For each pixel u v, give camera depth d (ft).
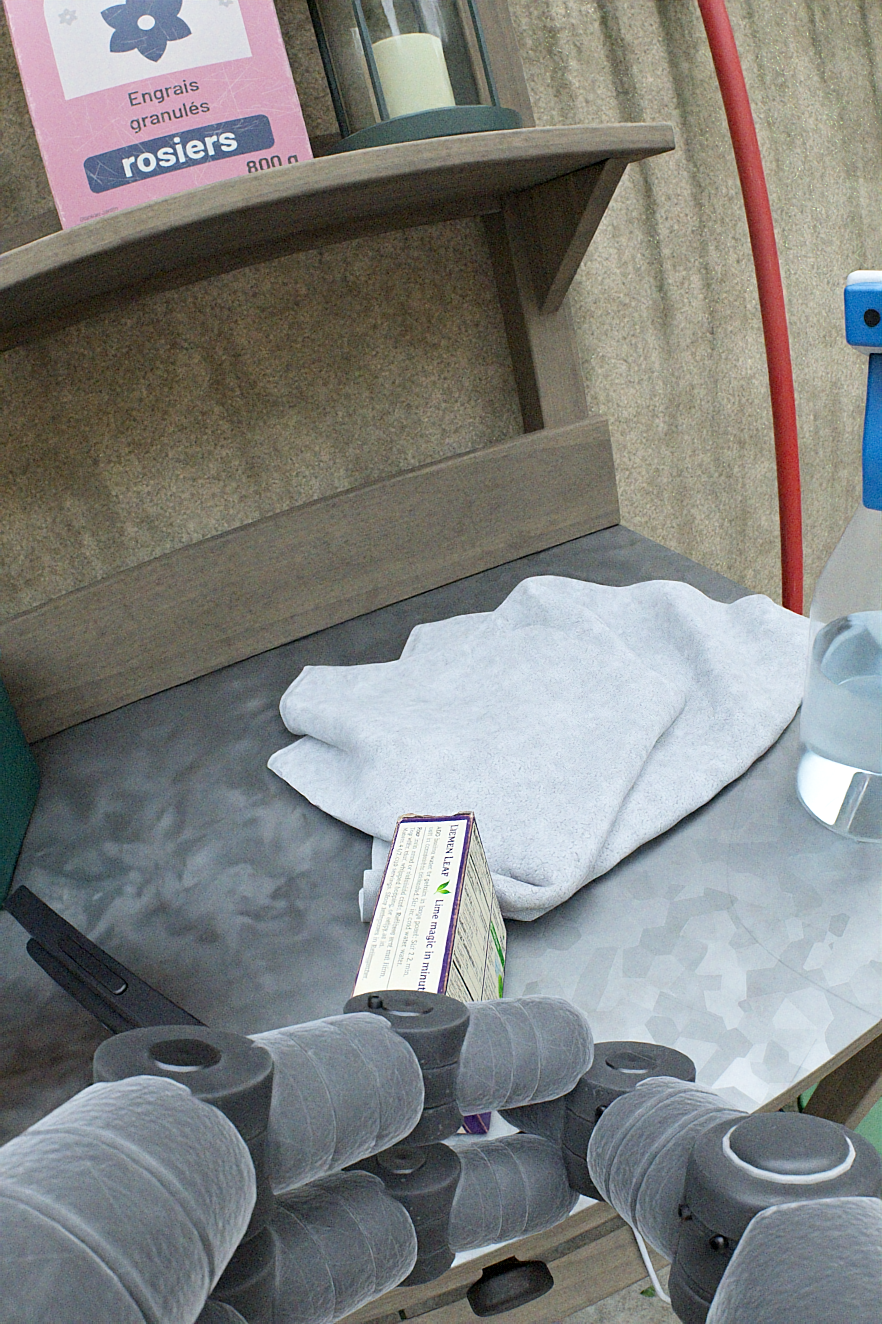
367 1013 0.314
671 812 0.892
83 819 1.219
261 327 1.557
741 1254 0.170
